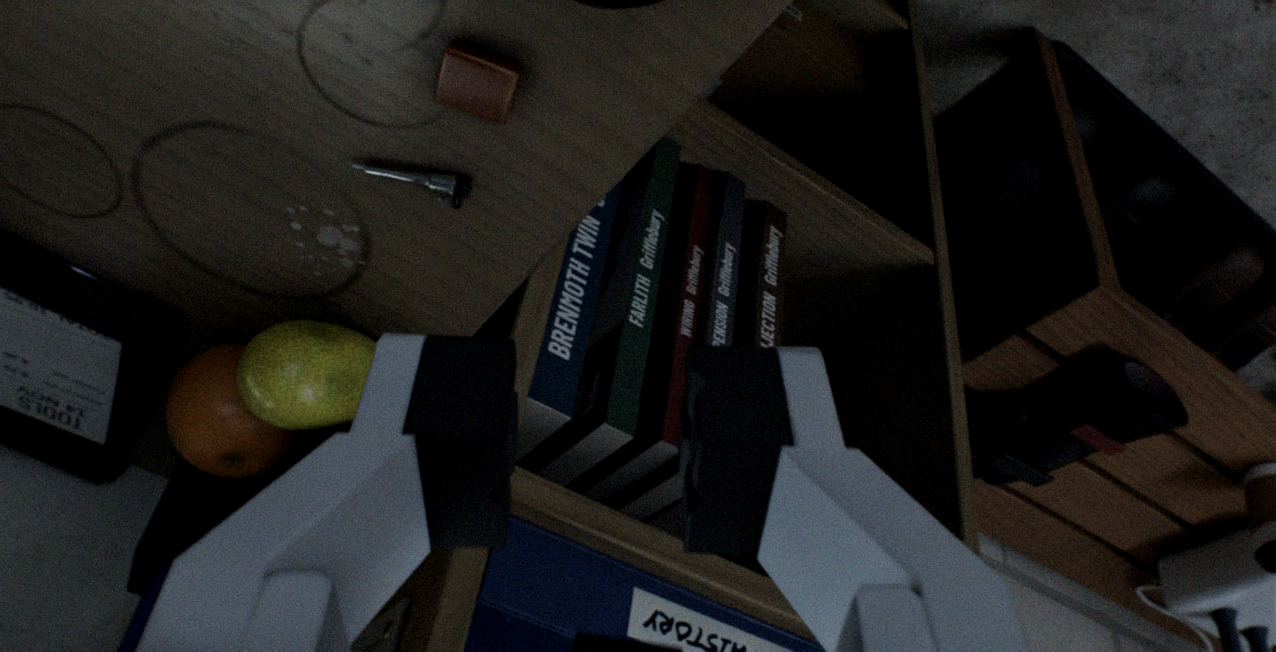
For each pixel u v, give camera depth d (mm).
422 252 432
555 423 543
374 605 96
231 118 385
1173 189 1165
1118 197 1173
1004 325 876
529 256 424
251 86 371
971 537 632
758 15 318
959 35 1120
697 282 671
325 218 424
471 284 445
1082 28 1087
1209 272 1245
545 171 385
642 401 626
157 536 519
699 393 98
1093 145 1201
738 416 96
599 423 559
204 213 432
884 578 83
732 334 652
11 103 394
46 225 455
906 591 78
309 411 427
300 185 410
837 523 87
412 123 375
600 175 382
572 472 601
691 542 103
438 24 338
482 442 93
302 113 378
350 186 406
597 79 347
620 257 666
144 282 479
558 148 375
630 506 624
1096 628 1222
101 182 425
